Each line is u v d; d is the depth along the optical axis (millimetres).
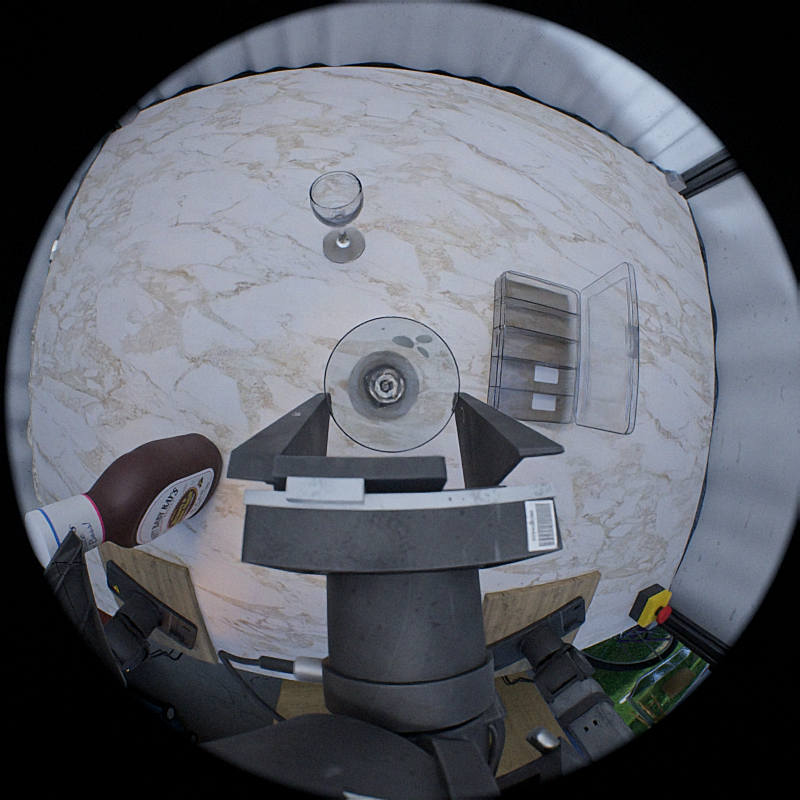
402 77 305
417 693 54
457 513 84
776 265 208
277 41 203
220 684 969
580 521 367
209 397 298
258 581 312
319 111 293
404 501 86
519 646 334
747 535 276
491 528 82
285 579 317
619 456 372
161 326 284
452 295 330
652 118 253
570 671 226
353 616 72
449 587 77
